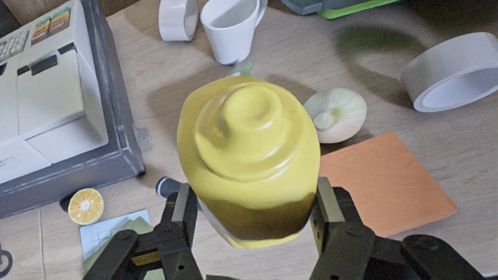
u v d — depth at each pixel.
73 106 0.455
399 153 0.407
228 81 0.157
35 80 0.511
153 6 0.742
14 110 0.510
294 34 0.567
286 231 0.147
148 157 0.608
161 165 0.590
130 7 0.774
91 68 0.573
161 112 0.630
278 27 0.586
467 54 0.365
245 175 0.122
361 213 0.403
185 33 0.619
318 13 0.520
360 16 0.528
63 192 0.625
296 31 0.568
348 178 0.422
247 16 0.556
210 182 0.143
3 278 0.653
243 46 0.556
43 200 0.647
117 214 0.594
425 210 0.376
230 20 0.582
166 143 0.602
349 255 0.109
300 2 0.461
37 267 0.628
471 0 0.463
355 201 0.410
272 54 0.572
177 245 0.137
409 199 0.386
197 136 0.131
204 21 0.538
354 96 0.426
